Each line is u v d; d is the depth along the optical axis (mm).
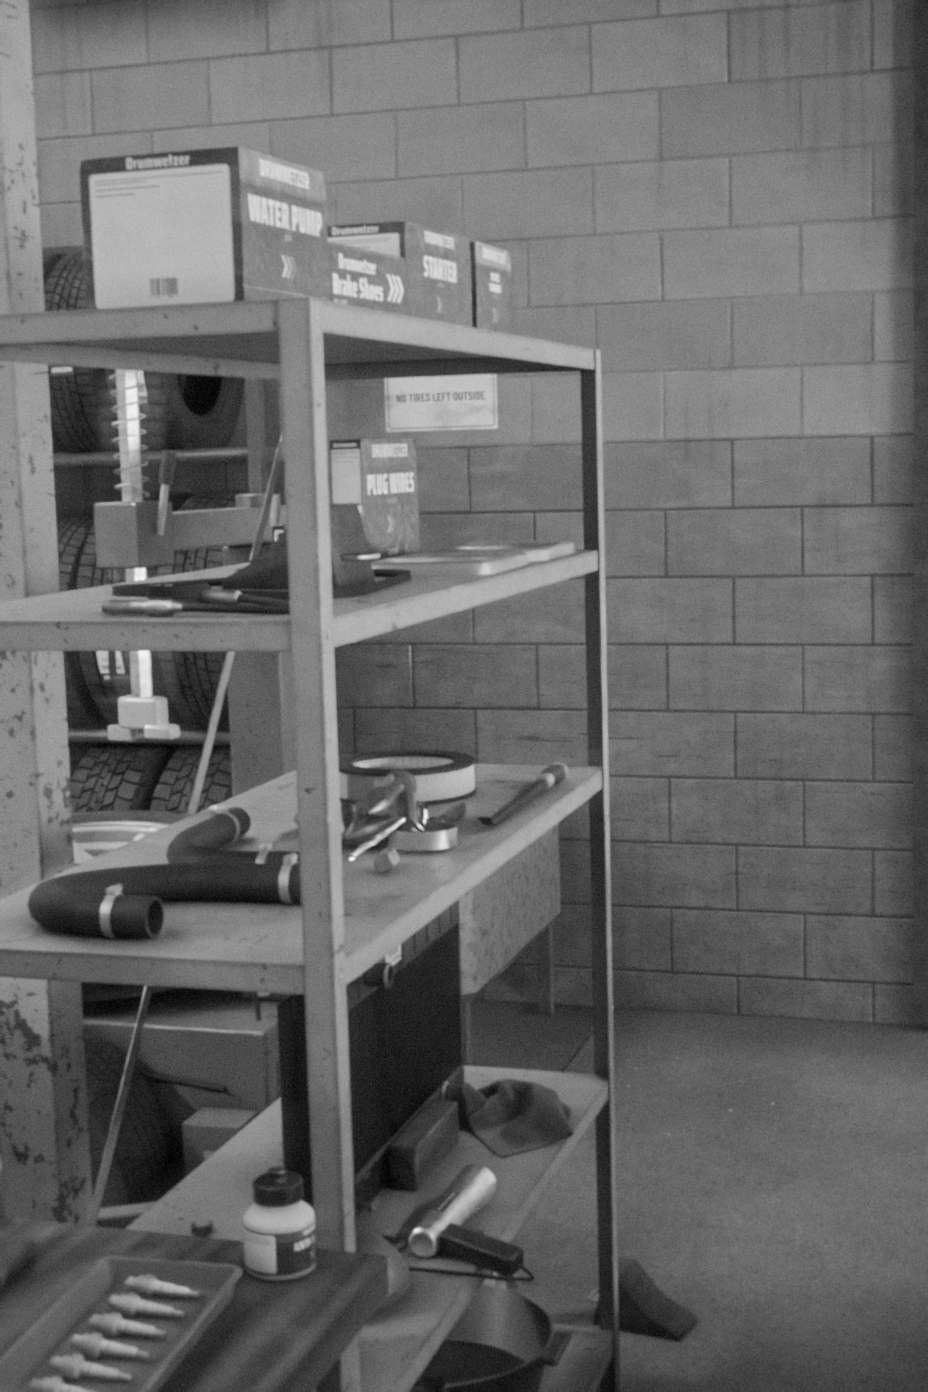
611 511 5875
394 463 3264
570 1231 4345
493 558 2945
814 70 5535
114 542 3532
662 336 5758
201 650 2128
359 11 5900
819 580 5715
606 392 5828
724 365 5716
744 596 5785
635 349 5787
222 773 5650
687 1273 4108
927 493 5589
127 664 5550
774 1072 5401
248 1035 3812
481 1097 3253
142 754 5782
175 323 2088
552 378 5871
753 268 5656
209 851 2559
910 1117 5013
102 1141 3660
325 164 5992
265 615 2170
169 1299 1991
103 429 5611
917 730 5683
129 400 3529
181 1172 3832
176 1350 1818
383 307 2545
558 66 5746
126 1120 3702
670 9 5630
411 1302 2575
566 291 5824
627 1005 6055
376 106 5922
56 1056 2903
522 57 5773
